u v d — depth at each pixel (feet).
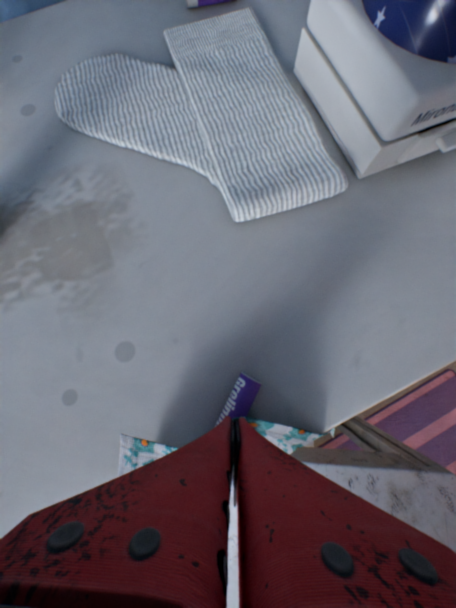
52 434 0.420
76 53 0.624
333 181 0.485
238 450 0.238
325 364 0.440
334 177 0.485
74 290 0.479
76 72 0.593
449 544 0.857
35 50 0.629
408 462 0.993
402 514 0.880
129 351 0.451
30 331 0.462
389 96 0.391
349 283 0.473
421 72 0.371
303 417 0.420
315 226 0.502
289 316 0.461
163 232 0.505
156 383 0.437
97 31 0.641
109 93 0.576
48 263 0.491
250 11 0.631
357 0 0.409
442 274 0.474
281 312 0.462
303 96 0.580
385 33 0.386
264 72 0.578
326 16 0.447
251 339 0.452
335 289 0.471
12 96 0.595
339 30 0.432
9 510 0.396
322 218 0.506
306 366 0.439
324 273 0.479
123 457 0.357
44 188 0.534
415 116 0.391
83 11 0.659
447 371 3.053
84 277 0.485
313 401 0.426
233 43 0.606
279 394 0.429
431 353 0.441
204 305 0.468
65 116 0.562
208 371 0.440
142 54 0.620
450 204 0.509
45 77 0.607
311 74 0.541
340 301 0.465
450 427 2.910
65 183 0.536
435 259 0.482
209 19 0.627
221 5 0.656
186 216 0.512
